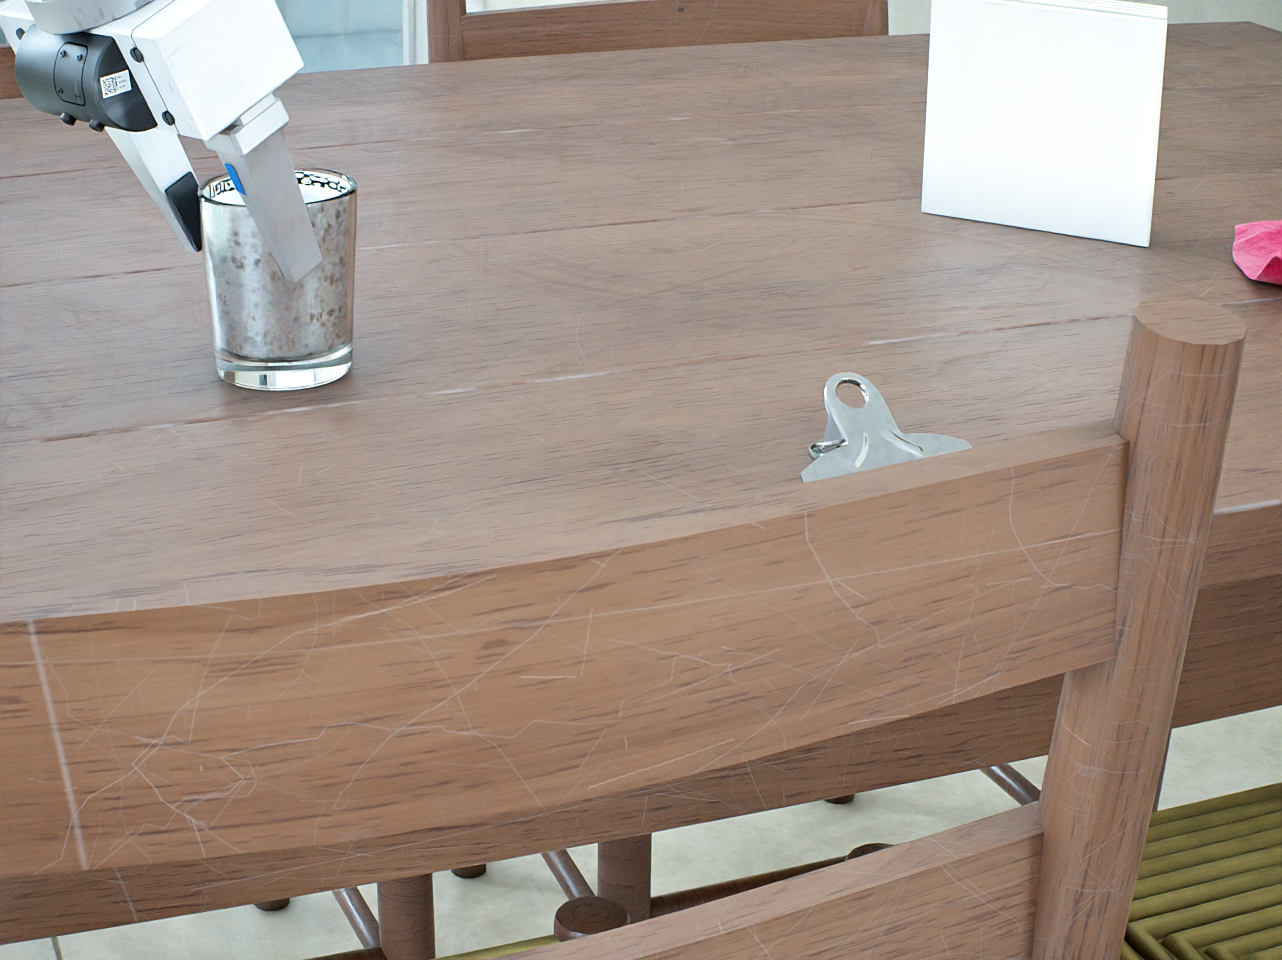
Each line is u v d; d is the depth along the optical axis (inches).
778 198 47.34
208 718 18.11
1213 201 48.00
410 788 18.93
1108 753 22.78
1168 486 21.27
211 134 31.80
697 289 41.29
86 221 45.32
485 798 19.23
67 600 17.73
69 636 17.53
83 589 17.93
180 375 36.66
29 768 17.86
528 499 31.99
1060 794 23.33
